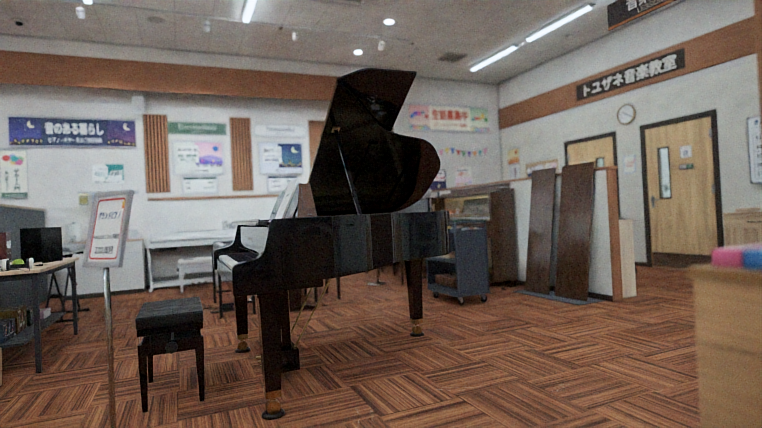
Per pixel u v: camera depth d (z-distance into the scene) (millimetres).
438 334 3687
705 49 6047
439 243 3269
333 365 3045
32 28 6173
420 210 7351
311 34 6838
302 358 3231
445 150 9443
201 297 6129
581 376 2631
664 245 6700
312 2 5762
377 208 4013
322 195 3636
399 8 6118
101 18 5979
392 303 5064
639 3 4082
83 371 3182
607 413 2151
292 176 8168
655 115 6739
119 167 7101
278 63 7776
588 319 3930
